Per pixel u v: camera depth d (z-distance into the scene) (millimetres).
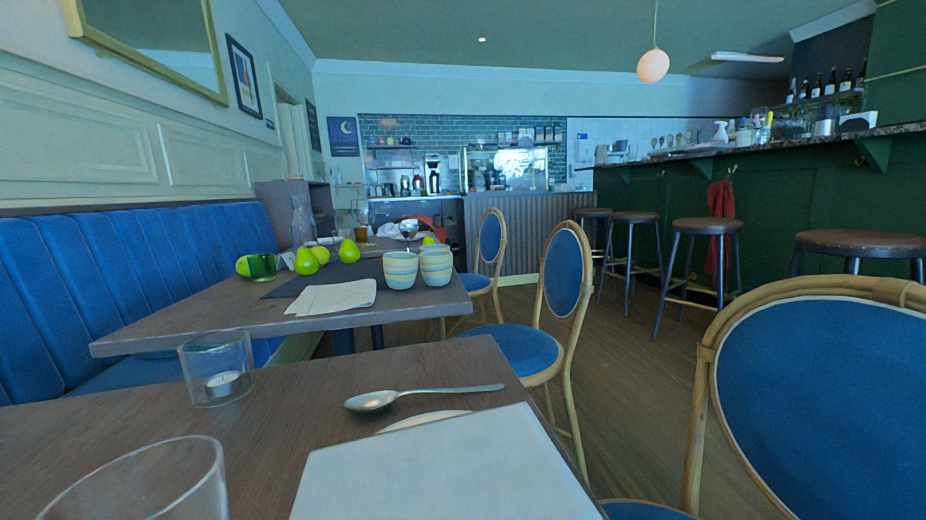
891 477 342
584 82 5702
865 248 1218
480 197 3240
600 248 4066
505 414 342
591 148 5799
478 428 324
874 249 1207
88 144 1282
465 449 298
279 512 276
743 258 2345
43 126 1128
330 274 1060
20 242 928
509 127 5537
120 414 413
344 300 781
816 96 4104
